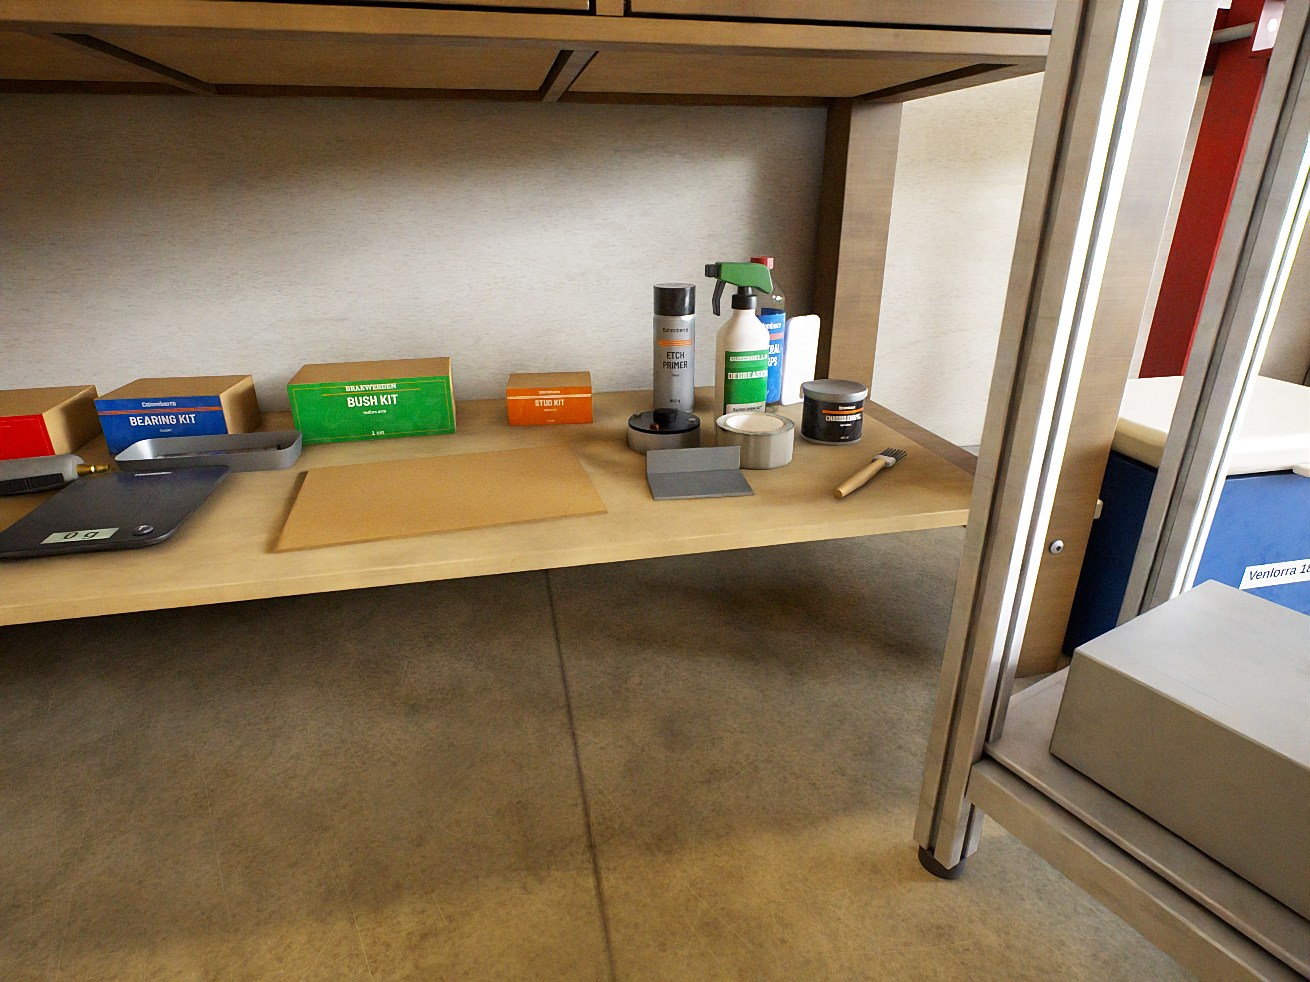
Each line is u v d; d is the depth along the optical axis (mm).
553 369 1305
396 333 1226
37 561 711
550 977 569
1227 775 473
